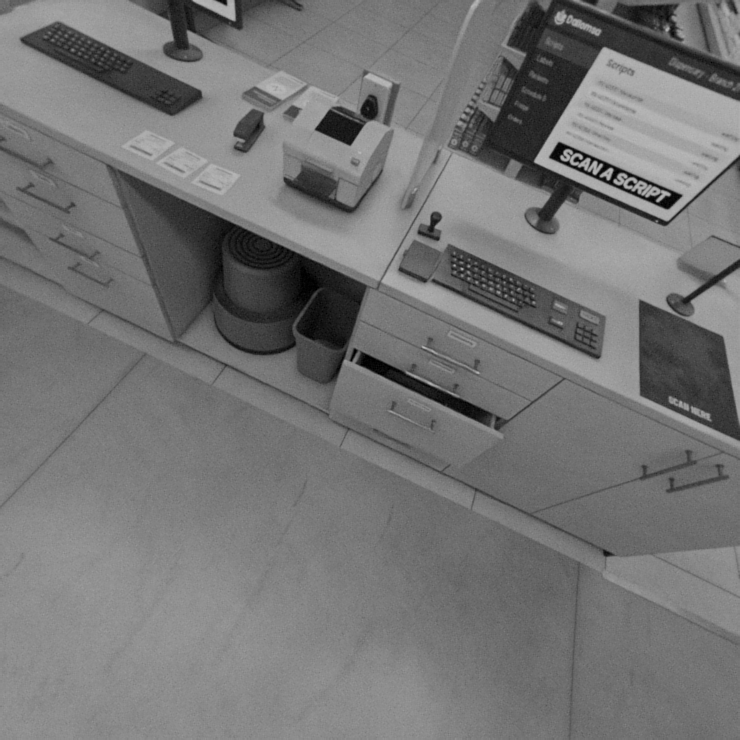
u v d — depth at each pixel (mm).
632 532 1341
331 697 1213
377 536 1480
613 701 1373
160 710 1123
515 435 1158
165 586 1265
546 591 1508
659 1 1830
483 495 1652
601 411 938
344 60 3402
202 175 941
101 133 941
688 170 872
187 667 1179
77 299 1714
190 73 1151
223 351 1606
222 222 1517
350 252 915
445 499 1609
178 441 1501
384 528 1500
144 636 1194
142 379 1594
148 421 1515
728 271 965
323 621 1307
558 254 1085
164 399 1572
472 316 894
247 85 1185
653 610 1560
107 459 1417
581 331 917
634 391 883
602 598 1540
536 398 995
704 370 965
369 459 1628
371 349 1103
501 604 1450
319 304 1550
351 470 1588
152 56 1152
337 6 3948
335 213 974
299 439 1608
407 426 1243
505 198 1171
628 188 939
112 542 1295
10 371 1503
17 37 1054
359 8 4045
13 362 1522
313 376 1599
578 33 774
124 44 1150
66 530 1286
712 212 3396
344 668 1256
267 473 1512
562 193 1052
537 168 981
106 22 1186
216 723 1133
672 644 1511
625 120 846
